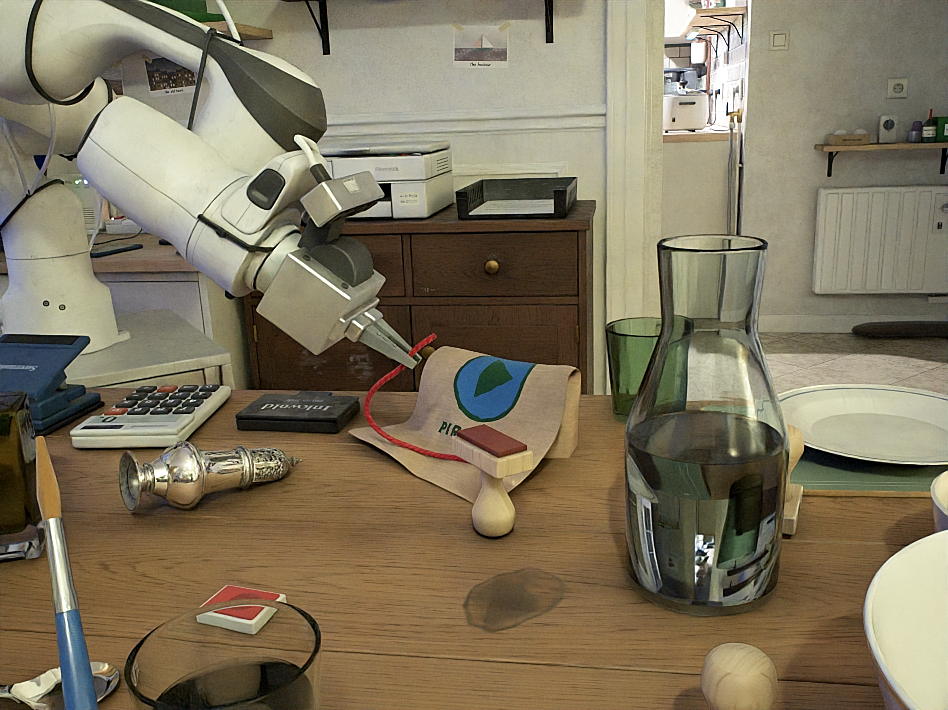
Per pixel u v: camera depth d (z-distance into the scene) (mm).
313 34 2409
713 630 516
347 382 2184
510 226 2005
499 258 2041
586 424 856
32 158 1280
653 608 540
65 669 278
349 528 660
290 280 689
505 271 2047
